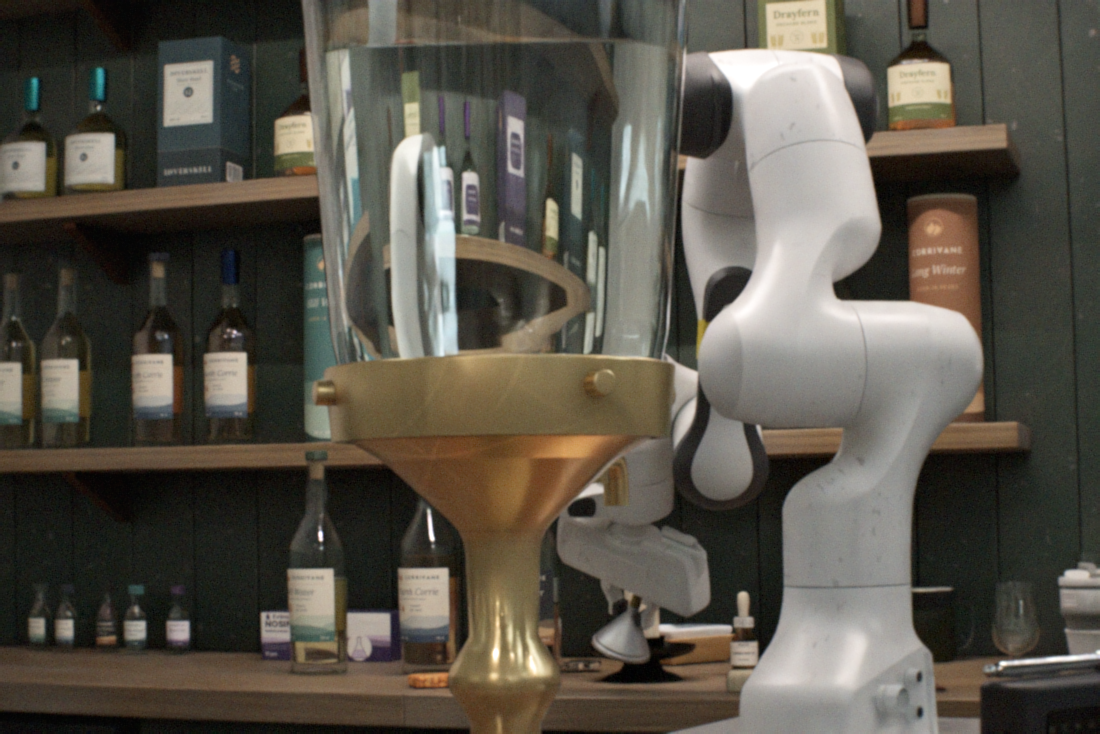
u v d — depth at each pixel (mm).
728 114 1834
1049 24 2646
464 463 634
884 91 2714
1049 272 2625
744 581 2733
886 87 2714
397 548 2903
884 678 1598
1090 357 2600
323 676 2504
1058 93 2636
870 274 2704
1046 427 2613
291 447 2735
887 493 1645
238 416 2851
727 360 1640
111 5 3050
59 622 2933
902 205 2696
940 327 1676
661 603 2156
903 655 1625
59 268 2973
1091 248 2609
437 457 635
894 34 2715
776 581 2718
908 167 2581
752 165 1767
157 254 2902
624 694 2209
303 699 2302
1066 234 2621
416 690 2303
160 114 2903
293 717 2304
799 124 1739
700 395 2000
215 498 3005
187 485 3022
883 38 2719
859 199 1717
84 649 3011
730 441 2003
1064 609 2091
